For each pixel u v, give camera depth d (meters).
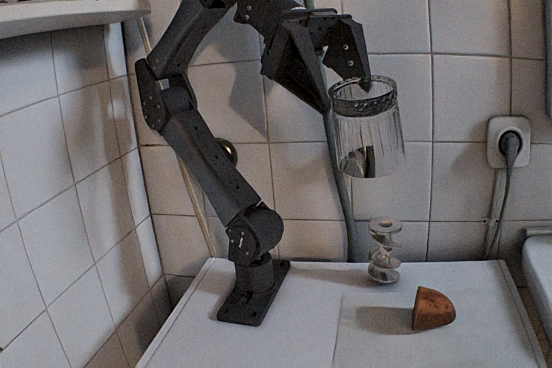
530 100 0.644
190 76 0.797
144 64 0.682
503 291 0.627
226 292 0.736
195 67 0.789
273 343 0.598
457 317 0.592
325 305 0.674
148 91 0.696
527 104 0.648
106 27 0.742
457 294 0.647
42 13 0.385
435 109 0.701
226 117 0.807
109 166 0.779
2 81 0.503
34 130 0.578
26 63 0.548
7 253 0.518
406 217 0.780
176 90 0.718
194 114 0.710
